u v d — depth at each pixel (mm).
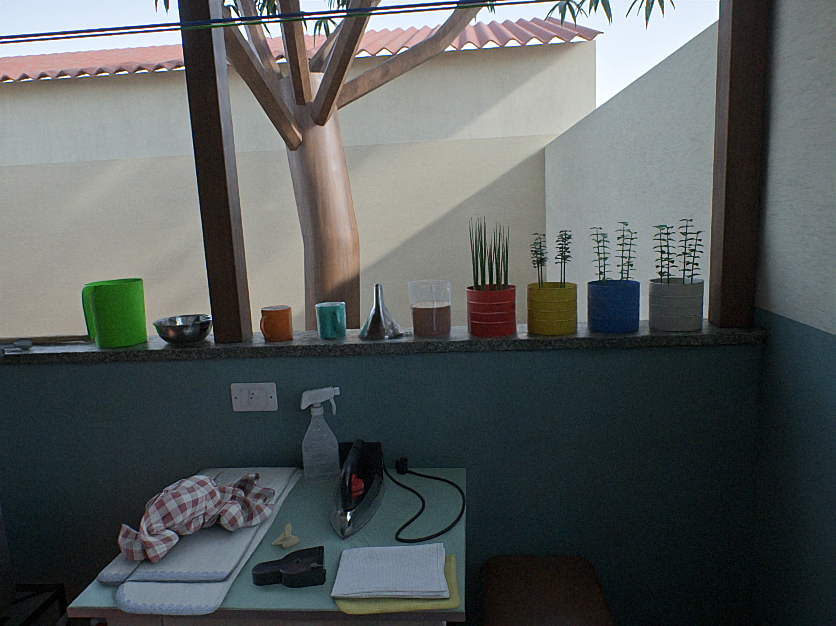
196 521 1249
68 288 6119
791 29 1312
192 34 1499
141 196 5892
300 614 1045
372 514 1341
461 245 5727
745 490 1553
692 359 1505
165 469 1674
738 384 1507
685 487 1564
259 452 1643
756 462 1538
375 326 1587
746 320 1512
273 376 1601
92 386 1648
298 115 4029
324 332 1625
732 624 1620
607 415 1547
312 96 4022
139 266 6018
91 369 1640
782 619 1437
